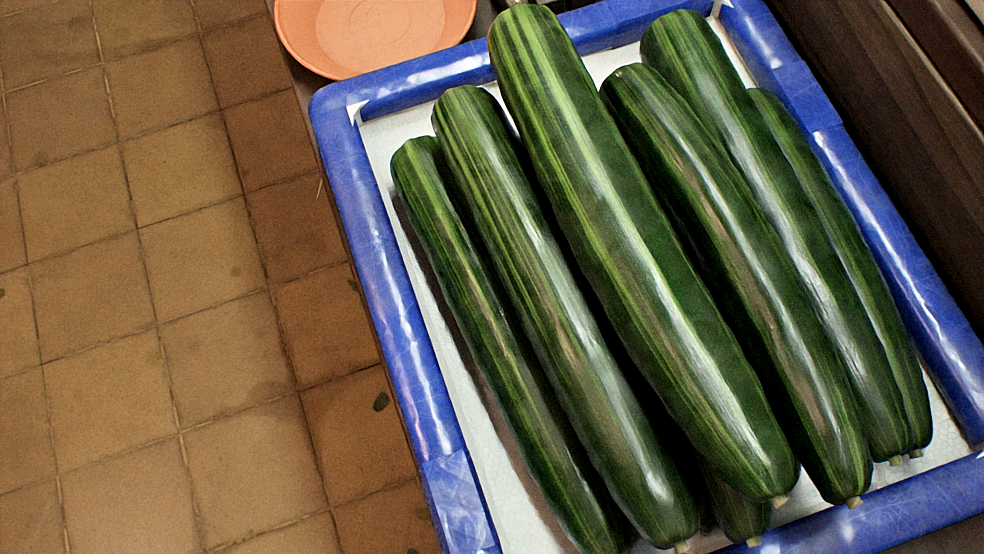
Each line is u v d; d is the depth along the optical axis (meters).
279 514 1.359
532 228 0.415
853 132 0.521
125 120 1.691
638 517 0.368
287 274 1.535
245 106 1.692
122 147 1.665
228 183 1.620
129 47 1.768
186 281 1.538
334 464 1.388
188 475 1.392
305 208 1.590
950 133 0.438
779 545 0.405
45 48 1.777
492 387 0.442
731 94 0.456
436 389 0.445
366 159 0.508
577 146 0.397
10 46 1.783
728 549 0.407
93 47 1.772
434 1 0.614
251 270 1.541
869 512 0.410
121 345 1.492
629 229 0.374
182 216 1.594
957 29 0.415
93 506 1.378
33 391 1.464
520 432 0.425
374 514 1.353
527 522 0.440
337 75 0.570
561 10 0.595
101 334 1.502
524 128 0.417
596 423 0.379
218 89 1.713
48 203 1.619
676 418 0.353
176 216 1.595
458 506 0.419
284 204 1.595
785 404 0.368
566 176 0.394
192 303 1.519
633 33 0.549
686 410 0.345
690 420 0.344
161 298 1.526
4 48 1.782
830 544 0.404
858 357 0.402
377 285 0.471
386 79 0.529
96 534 1.359
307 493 1.371
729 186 0.403
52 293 1.540
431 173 0.480
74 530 1.363
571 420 0.394
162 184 1.626
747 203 0.400
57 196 1.625
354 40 0.603
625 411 0.376
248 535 1.348
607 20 0.540
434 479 0.425
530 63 0.419
